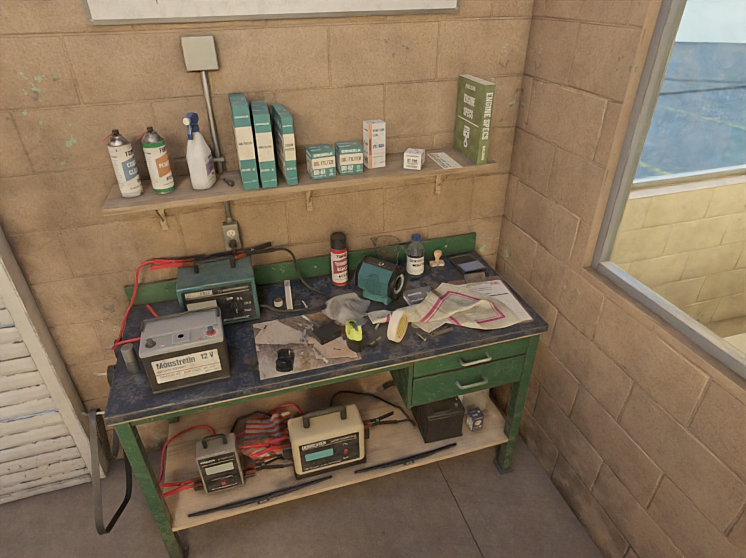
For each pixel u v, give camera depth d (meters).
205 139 1.651
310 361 1.577
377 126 1.655
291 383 1.519
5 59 1.383
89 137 1.544
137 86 1.511
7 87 1.417
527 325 1.731
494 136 1.969
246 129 1.467
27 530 1.972
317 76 1.654
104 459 2.188
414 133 1.862
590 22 1.493
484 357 1.763
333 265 1.925
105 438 1.598
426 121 1.851
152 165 1.492
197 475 1.929
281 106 1.610
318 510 2.030
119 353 1.624
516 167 2.012
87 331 1.883
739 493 1.257
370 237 2.042
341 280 1.954
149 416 1.429
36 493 2.097
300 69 1.626
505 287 1.938
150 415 1.423
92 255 1.738
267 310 1.830
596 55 1.486
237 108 1.429
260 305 1.794
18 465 2.017
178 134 1.618
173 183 1.561
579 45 1.549
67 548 1.906
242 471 1.874
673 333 1.387
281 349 1.573
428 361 1.688
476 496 2.078
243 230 1.861
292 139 1.520
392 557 1.861
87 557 1.875
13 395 1.856
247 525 1.976
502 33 1.763
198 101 1.585
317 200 1.887
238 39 1.527
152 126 1.582
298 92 1.662
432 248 2.136
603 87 1.479
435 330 1.709
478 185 2.066
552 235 1.847
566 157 1.697
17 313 1.678
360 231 2.013
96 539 1.934
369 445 2.049
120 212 1.462
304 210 1.892
